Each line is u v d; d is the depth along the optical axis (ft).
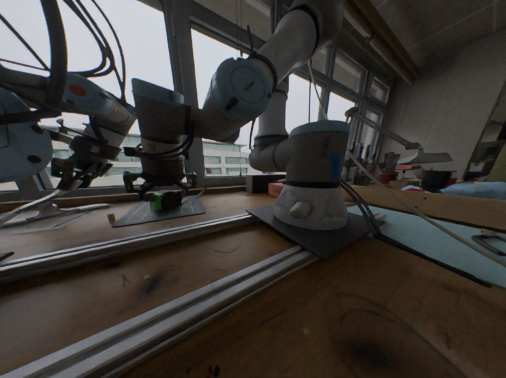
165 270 0.462
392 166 2.746
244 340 0.275
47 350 0.259
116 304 0.347
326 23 0.541
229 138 0.821
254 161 1.028
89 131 0.911
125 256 0.534
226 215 0.996
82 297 0.365
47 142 0.319
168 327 0.251
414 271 0.460
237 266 0.481
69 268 0.470
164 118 0.625
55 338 0.277
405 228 0.773
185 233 0.641
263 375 0.229
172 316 0.271
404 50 3.535
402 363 0.243
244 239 0.663
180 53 1.854
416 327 0.298
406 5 2.710
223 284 0.344
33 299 0.359
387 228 0.772
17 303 0.349
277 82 0.542
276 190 1.573
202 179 2.413
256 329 0.294
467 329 0.295
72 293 0.377
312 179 0.621
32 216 0.963
